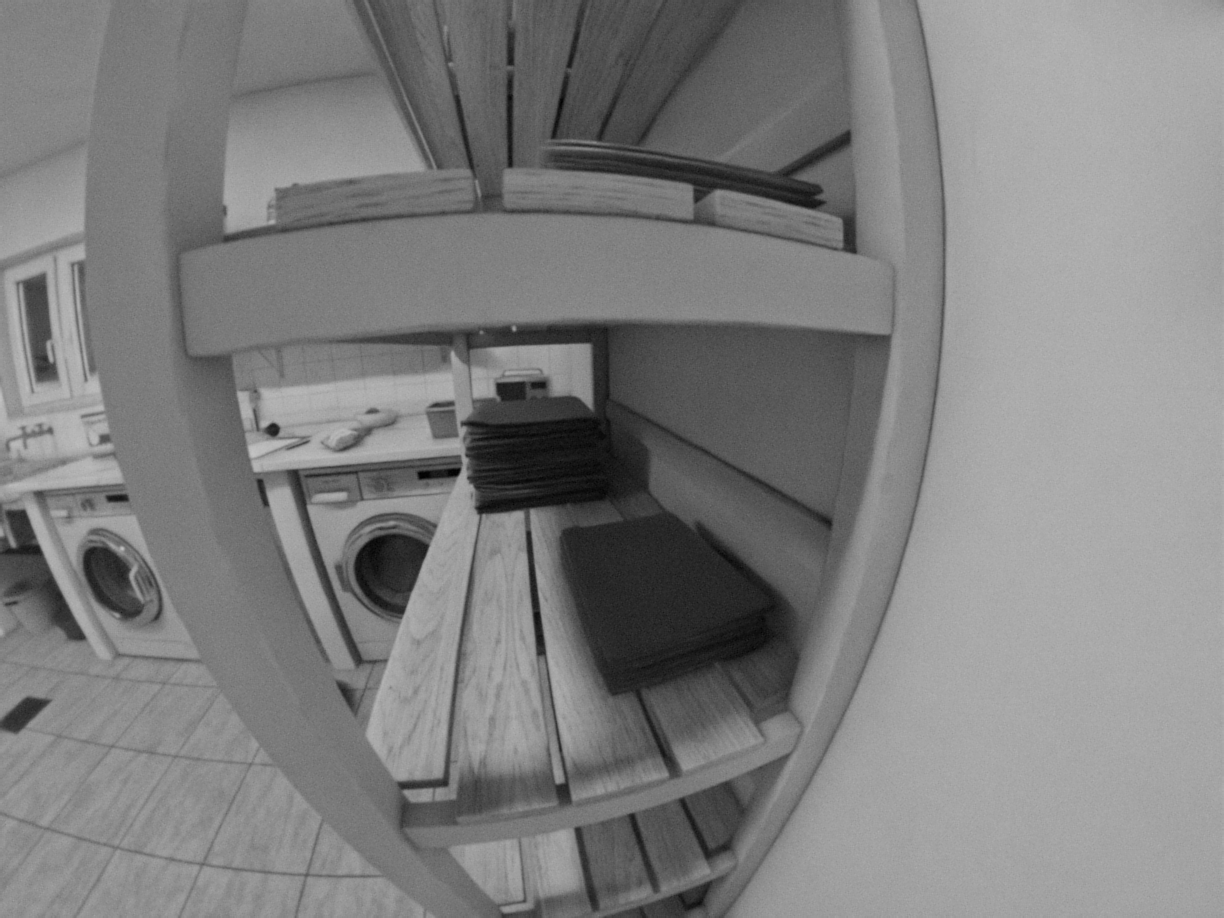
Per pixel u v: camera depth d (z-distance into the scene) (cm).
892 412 18.2
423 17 26.3
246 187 112.2
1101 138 7.6
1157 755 5.7
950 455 18.4
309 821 58.3
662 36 33.1
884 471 19.0
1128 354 8.8
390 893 47.6
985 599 15.9
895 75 13.4
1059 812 8.8
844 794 24.5
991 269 14.5
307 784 13.4
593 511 66.7
